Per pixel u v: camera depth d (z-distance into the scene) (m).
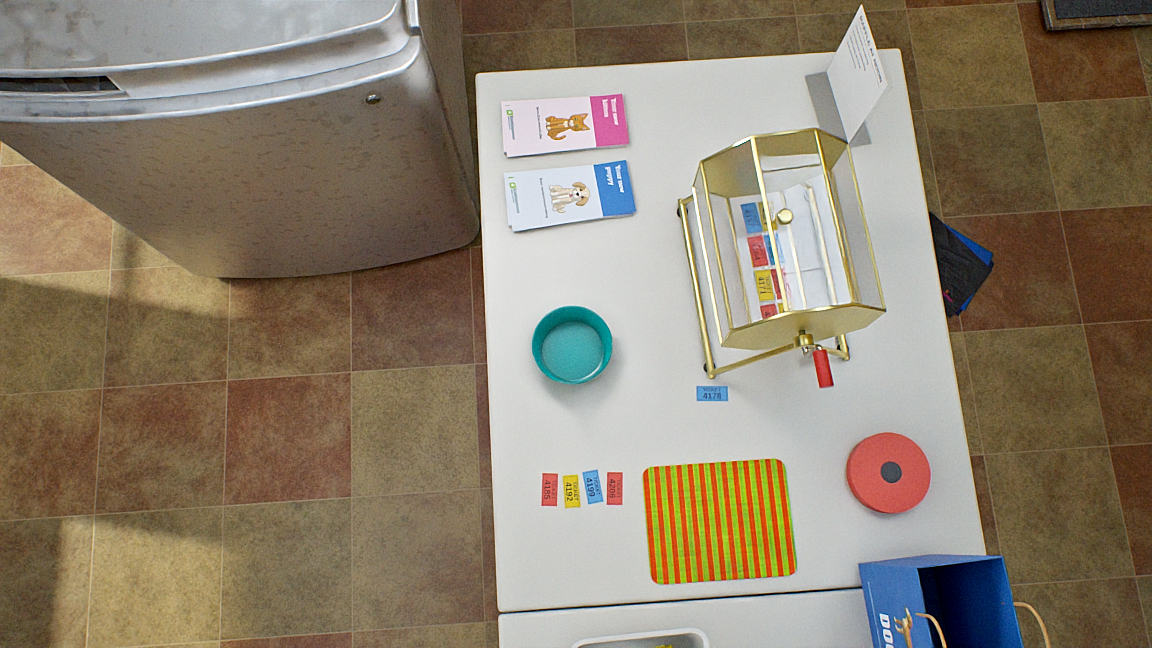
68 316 2.219
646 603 1.357
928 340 1.448
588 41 2.406
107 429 2.152
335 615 2.050
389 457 2.137
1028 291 2.239
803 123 1.540
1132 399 2.174
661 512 1.379
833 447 1.406
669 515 1.378
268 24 1.325
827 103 1.549
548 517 1.379
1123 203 2.297
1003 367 2.192
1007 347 2.205
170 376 2.183
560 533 1.373
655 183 1.513
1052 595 2.063
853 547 1.369
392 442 2.145
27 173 2.311
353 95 1.432
